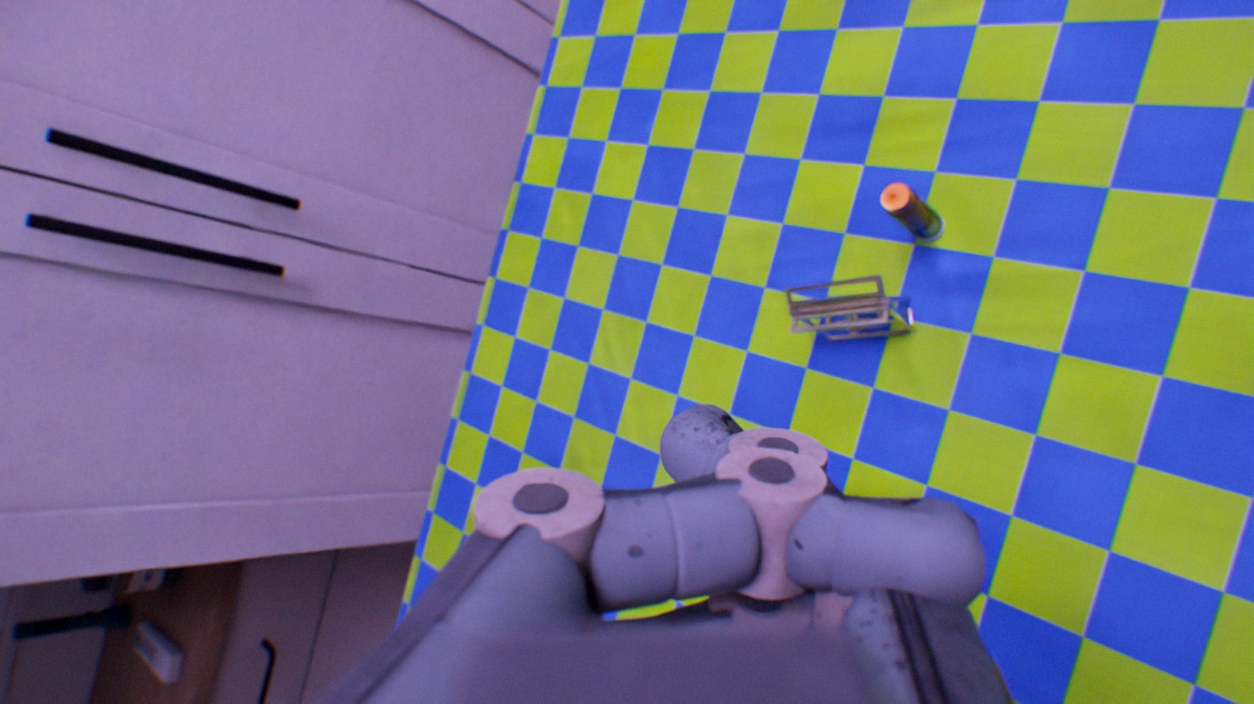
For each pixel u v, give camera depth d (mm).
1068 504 361
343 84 773
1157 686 331
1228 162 340
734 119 512
